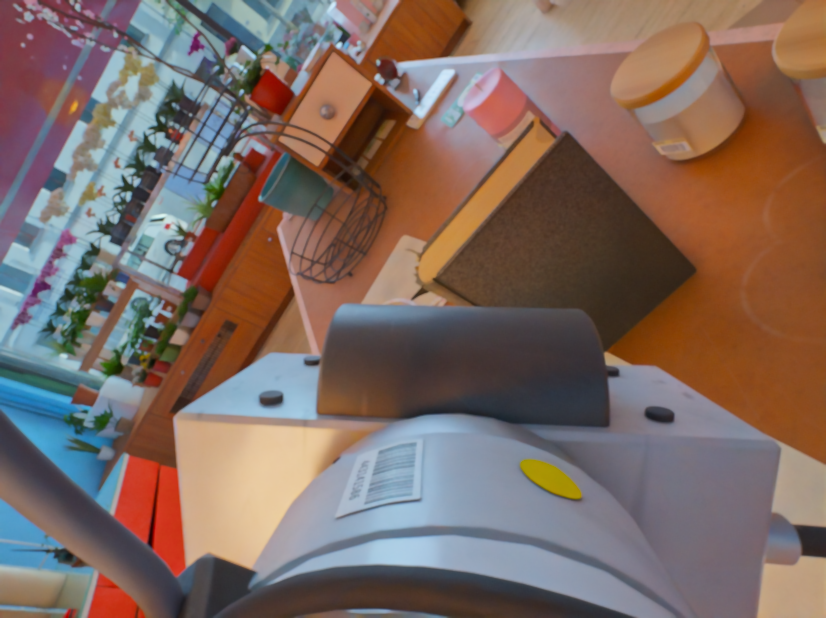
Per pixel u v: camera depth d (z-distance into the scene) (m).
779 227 0.365
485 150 0.790
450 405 0.101
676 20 1.916
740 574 0.096
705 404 0.112
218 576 0.056
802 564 0.272
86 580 1.594
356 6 3.796
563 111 0.664
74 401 4.299
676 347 0.386
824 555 0.102
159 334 3.860
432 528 0.054
